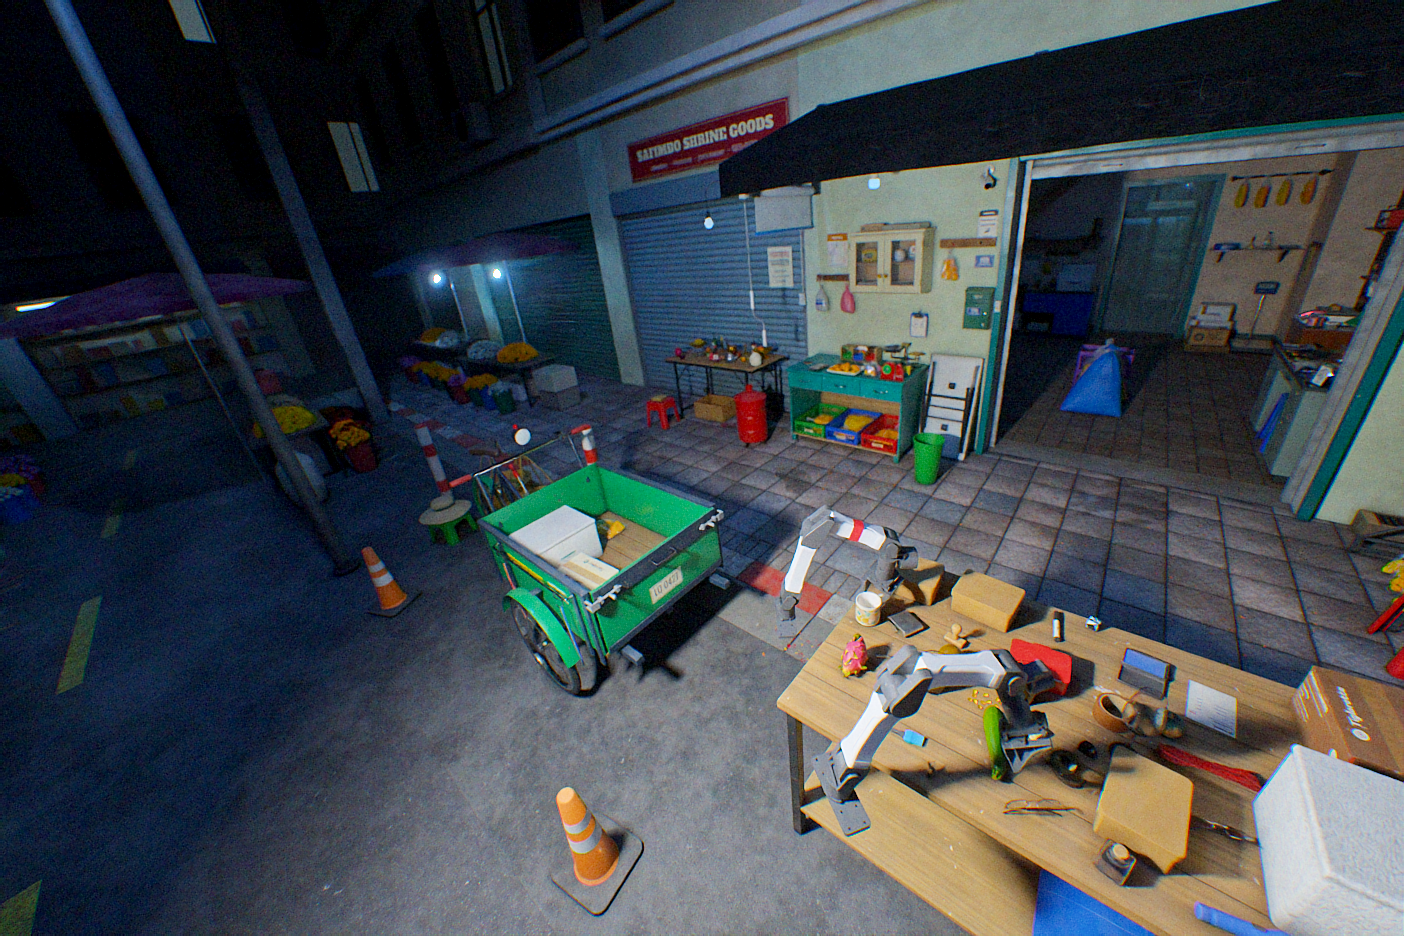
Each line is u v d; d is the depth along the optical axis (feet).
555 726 7.389
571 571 7.841
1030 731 3.314
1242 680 4.215
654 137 17.167
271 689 8.463
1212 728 3.869
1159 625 7.869
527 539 8.341
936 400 14.046
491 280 29.902
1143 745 3.834
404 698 8.084
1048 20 9.495
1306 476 9.887
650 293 20.998
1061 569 9.377
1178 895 2.936
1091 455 13.301
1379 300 8.383
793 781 5.249
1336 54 4.964
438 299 36.702
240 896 5.483
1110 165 10.107
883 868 4.792
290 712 7.968
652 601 7.303
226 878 5.670
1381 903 2.320
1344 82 4.994
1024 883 4.519
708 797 6.226
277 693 8.368
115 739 7.671
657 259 19.957
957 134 7.666
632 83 16.258
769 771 6.465
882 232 12.617
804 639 8.526
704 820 5.969
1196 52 6.905
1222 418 14.520
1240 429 13.752
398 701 8.035
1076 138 6.729
